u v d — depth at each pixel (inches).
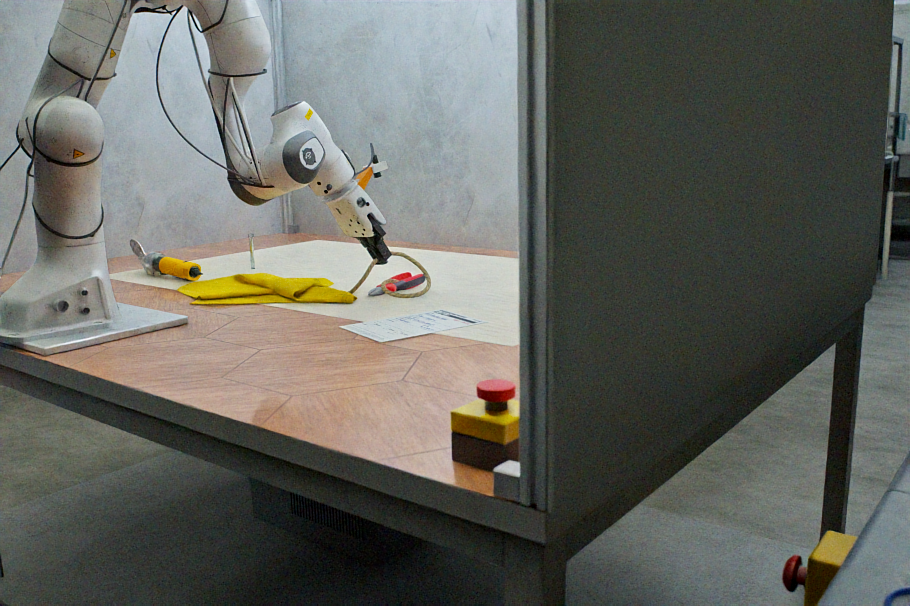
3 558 75.28
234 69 59.01
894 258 284.06
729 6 37.70
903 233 338.52
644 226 33.05
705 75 36.30
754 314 44.90
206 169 100.88
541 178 27.65
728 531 78.22
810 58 48.30
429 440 36.97
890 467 113.99
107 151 90.55
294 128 61.41
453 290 70.00
